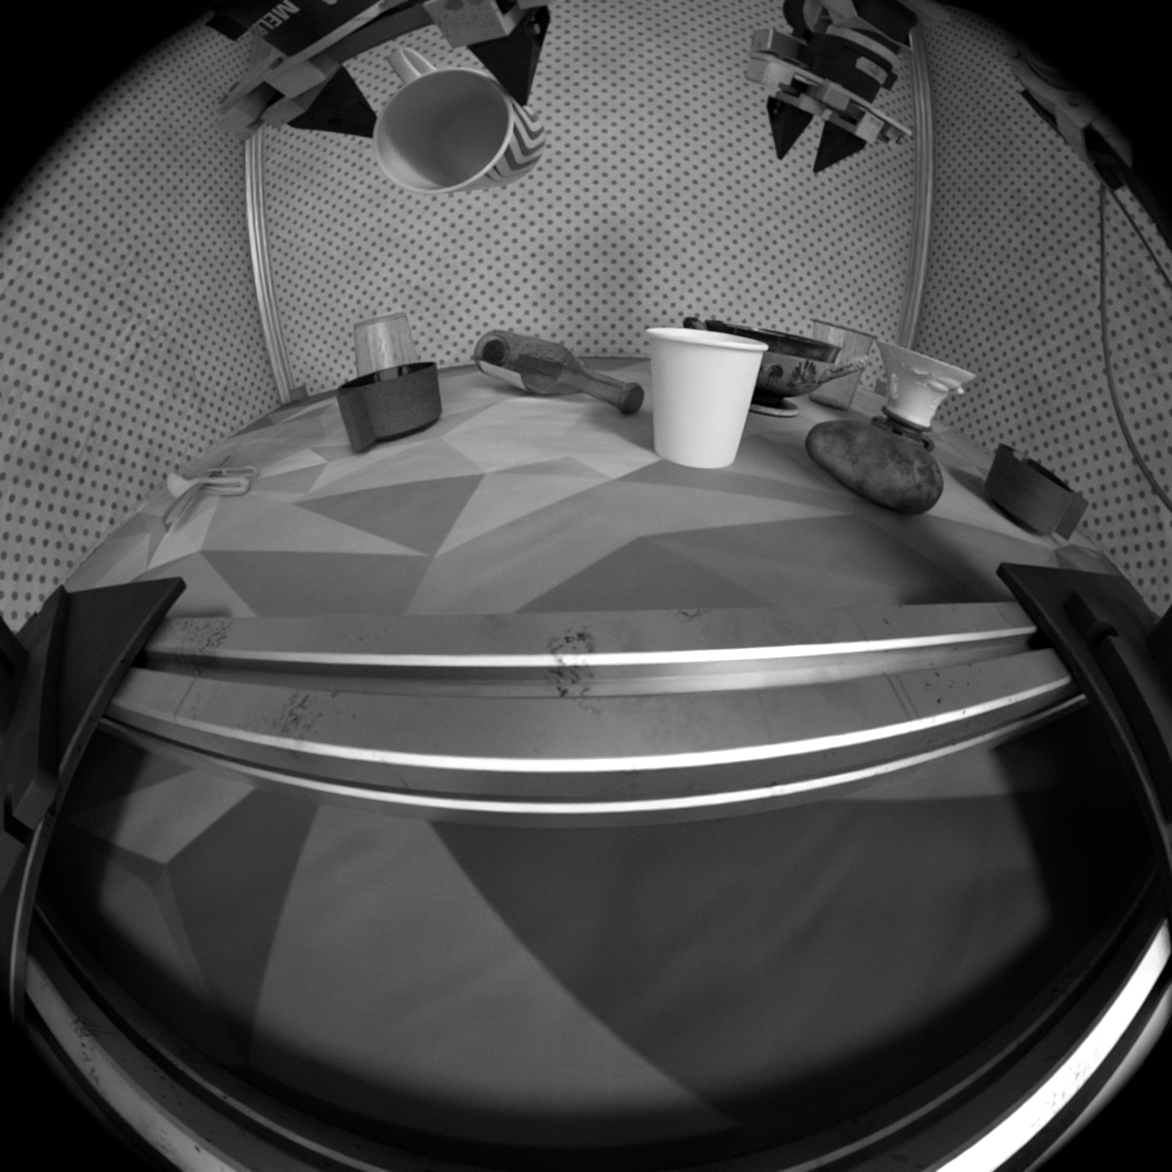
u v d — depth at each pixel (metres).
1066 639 0.073
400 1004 0.056
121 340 0.195
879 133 0.113
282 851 0.079
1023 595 0.093
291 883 0.073
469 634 0.088
